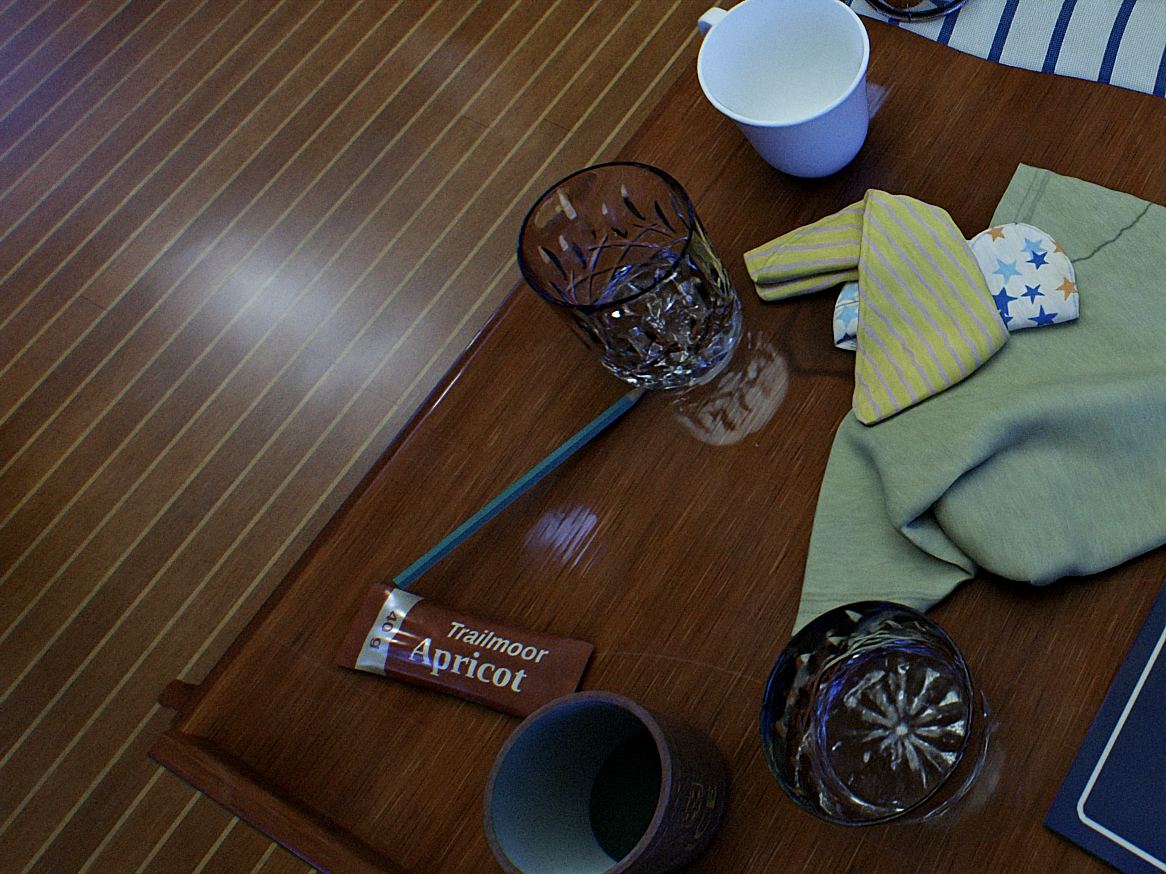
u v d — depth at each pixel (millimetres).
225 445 1365
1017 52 666
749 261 602
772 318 597
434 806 498
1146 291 592
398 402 1381
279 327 1433
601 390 583
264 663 529
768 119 634
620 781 494
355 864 465
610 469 564
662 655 523
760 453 564
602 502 556
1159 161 630
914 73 664
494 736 510
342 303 1444
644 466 564
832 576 531
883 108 654
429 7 1656
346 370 1402
